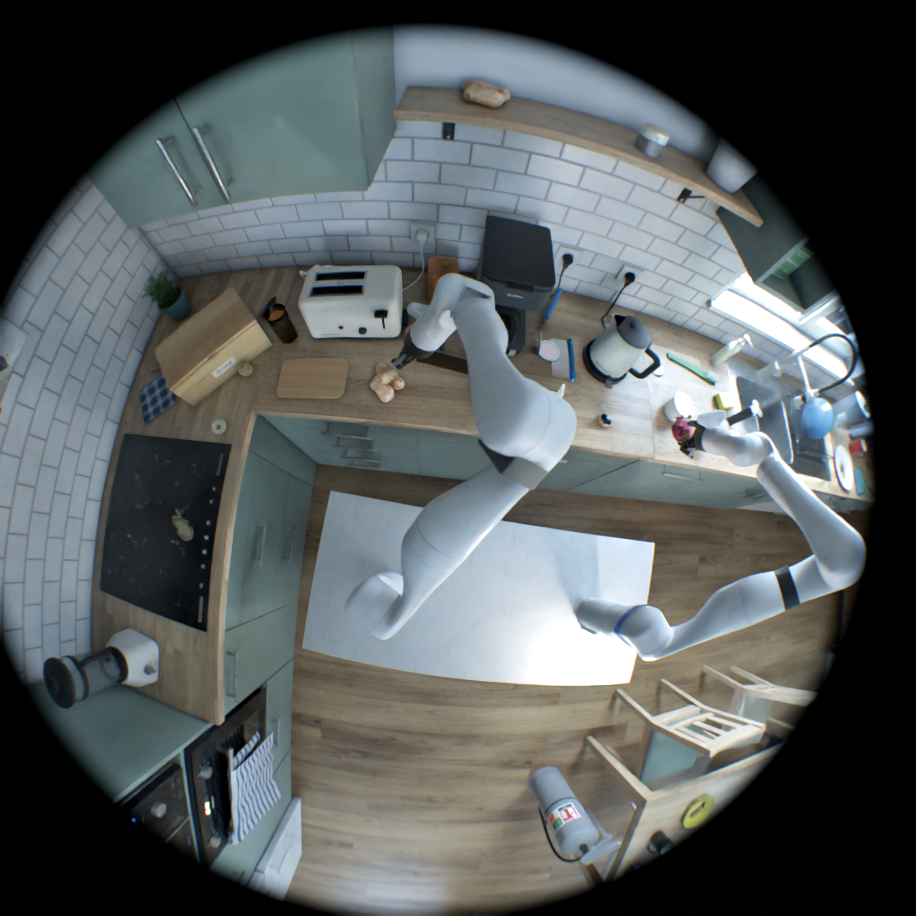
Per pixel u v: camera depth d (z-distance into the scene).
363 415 0.987
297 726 1.561
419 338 0.683
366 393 1.001
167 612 0.843
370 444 1.303
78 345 0.707
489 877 1.285
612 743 1.538
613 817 1.386
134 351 0.979
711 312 0.956
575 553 0.901
